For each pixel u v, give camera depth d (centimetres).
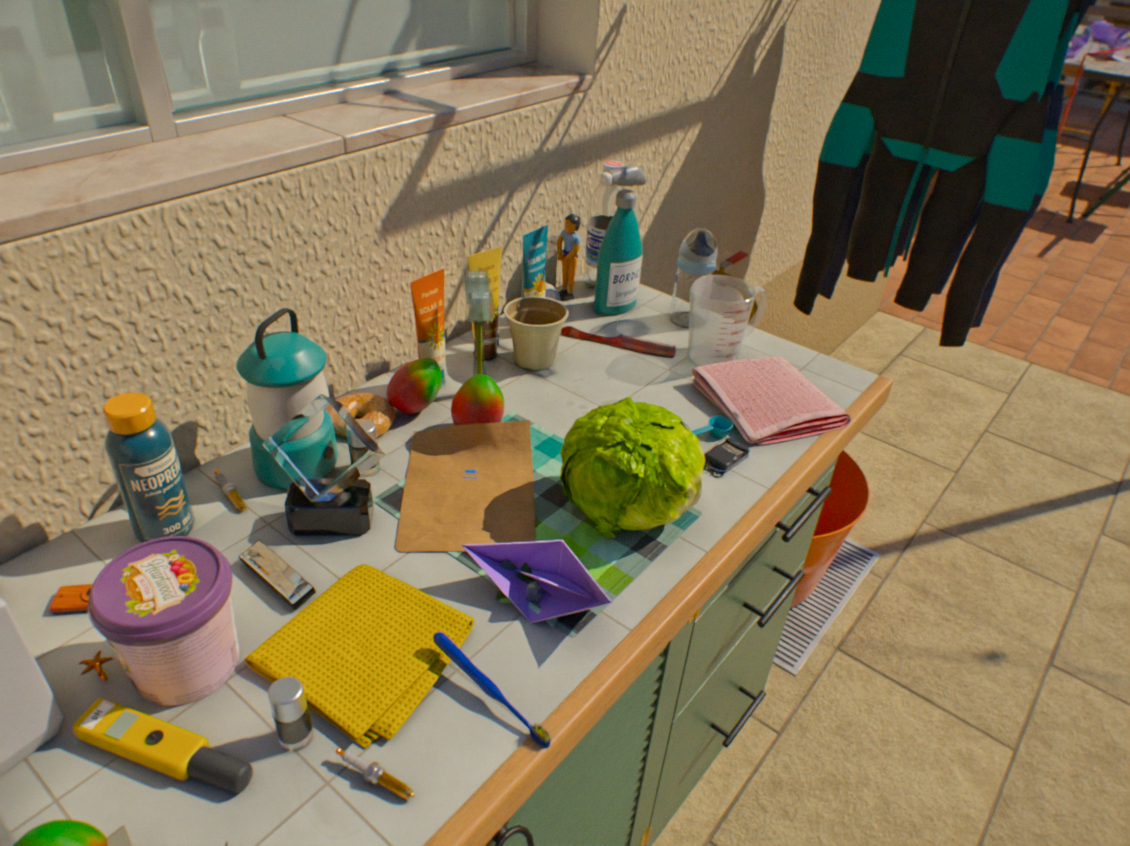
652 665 100.4
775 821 156.8
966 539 225.1
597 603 81.4
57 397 83.5
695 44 149.3
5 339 77.3
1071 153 538.7
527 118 121.9
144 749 66.5
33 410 82.1
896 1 169.0
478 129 114.8
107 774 66.7
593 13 125.2
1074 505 239.4
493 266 116.0
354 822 64.4
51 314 79.7
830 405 113.1
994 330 327.7
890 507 234.7
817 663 188.0
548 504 96.2
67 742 68.9
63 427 85.3
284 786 66.6
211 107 98.7
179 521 87.2
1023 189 168.0
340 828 64.0
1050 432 269.9
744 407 111.5
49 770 66.8
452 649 74.9
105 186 80.8
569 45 130.4
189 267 89.0
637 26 133.7
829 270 216.4
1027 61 160.0
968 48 164.2
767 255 218.2
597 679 76.3
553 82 124.7
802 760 167.6
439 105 111.0
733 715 154.0
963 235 196.7
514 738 71.1
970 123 169.9
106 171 84.2
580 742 91.0
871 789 163.1
